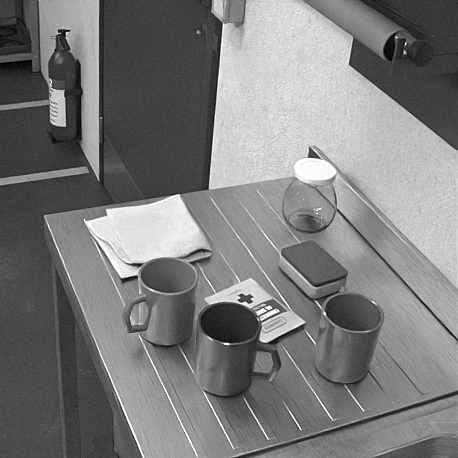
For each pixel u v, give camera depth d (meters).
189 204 1.350
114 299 1.134
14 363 2.239
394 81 1.161
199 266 1.210
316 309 1.151
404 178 1.199
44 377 2.205
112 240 1.219
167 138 2.231
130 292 1.149
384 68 1.179
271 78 1.560
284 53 1.492
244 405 0.986
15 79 3.779
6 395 2.137
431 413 0.996
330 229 1.325
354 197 1.316
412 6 1.105
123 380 1.005
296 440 0.949
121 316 1.105
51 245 1.265
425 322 1.146
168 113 2.188
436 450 0.983
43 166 3.137
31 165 3.136
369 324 1.042
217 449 0.925
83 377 2.218
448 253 1.127
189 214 1.277
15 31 3.997
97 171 3.077
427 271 1.158
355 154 1.318
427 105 1.098
